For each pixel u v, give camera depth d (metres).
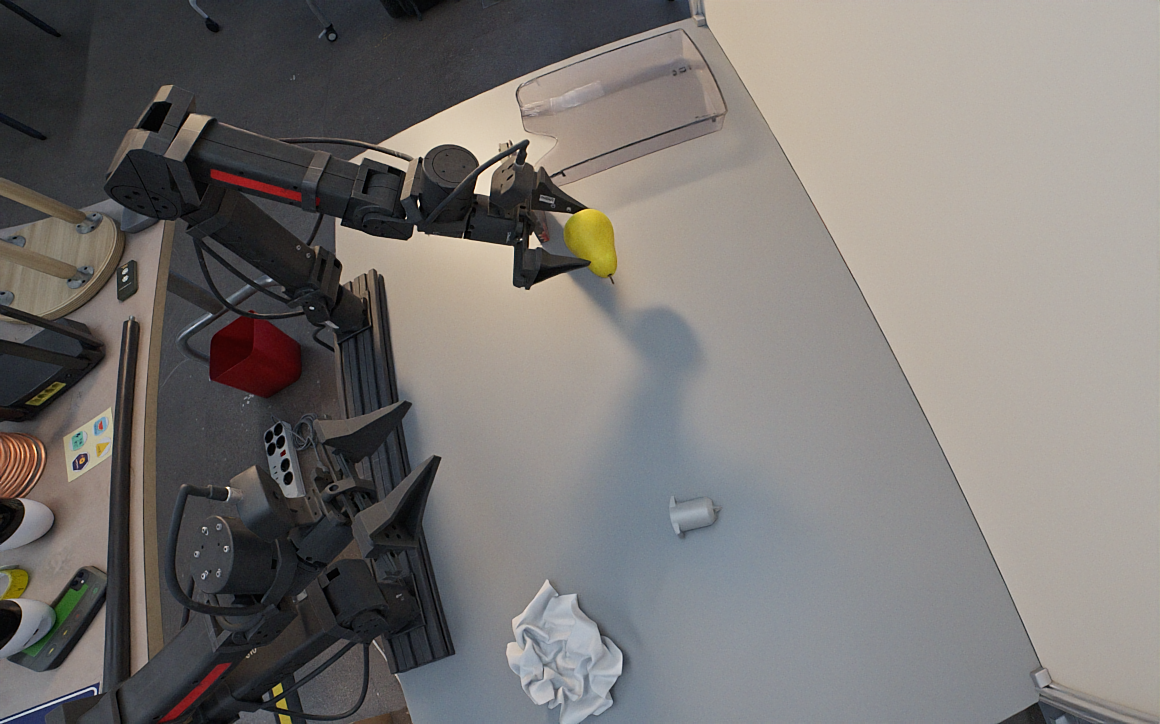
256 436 1.493
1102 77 0.241
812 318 0.766
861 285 0.765
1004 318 0.447
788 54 0.646
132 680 0.363
